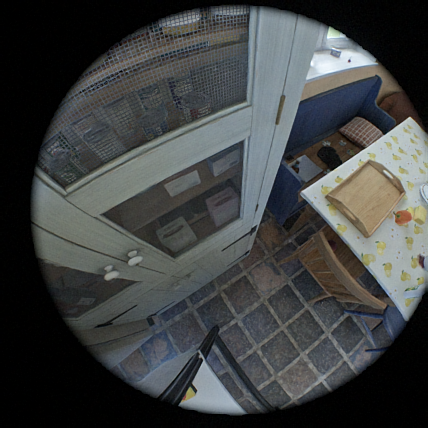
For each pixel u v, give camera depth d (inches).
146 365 46.61
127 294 22.43
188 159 10.53
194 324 52.32
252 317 53.28
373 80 50.80
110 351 27.76
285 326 52.10
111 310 23.83
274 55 8.03
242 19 6.76
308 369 46.42
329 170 55.22
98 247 11.64
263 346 49.68
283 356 48.34
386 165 41.36
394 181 37.73
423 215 33.61
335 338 49.98
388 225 34.41
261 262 60.56
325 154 56.82
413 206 36.35
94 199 8.60
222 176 16.09
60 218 7.98
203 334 51.12
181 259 23.95
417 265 30.54
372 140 56.36
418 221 33.93
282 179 48.96
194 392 21.15
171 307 54.34
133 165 8.58
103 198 8.92
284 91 10.50
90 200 8.48
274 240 63.85
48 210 7.17
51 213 7.40
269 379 45.63
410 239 32.98
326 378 44.76
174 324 52.19
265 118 11.57
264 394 43.58
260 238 64.17
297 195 48.30
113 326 33.61
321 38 40.19
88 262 12.17
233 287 57.13
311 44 8.48
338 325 51.63
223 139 10.92
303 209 69.15
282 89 10.27
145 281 22.49
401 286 29.04
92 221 9.58
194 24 6.08
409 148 44.53
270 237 64.33
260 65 8.13
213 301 55.29
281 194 53.68
